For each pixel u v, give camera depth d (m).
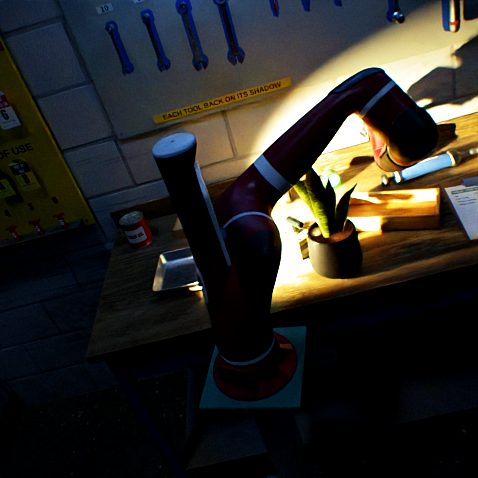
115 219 1.999
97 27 1.604
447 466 1.826
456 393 1.828
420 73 1.765
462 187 1.630
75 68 1.683
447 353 1.954
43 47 1.639
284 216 1.776
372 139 1.479
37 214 1.959
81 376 2.523
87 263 2.134
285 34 1.652
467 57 1.742
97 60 1.661
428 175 1.744
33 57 1.655
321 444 1.831
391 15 1.638
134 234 1.822
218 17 1.610
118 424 2.374
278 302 1.430
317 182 1.294
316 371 2.053
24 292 2.200
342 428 1.836
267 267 0.998
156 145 0.893
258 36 1.650
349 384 1.978
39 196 1.916
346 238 1.358
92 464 2.234
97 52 1.647
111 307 1.618
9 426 2.506
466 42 1.713
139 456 2.203
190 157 0.874
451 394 1.830
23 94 1.696
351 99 1.068
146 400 1.662
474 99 1.829
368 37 1.674
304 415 1.920
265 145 1.882
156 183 1.941
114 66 1.675
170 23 1.611
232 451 1.879
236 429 1.950
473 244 1.410
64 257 2.111
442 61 1.746
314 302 1.393
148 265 1.755
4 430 2.460
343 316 1.473
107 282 1.738
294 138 1.109
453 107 1.842
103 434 2.350
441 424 1.959
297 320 1.470
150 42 1.640
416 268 1.394
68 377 2.521
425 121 1.042
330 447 2.003
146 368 1.544
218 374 1.212
